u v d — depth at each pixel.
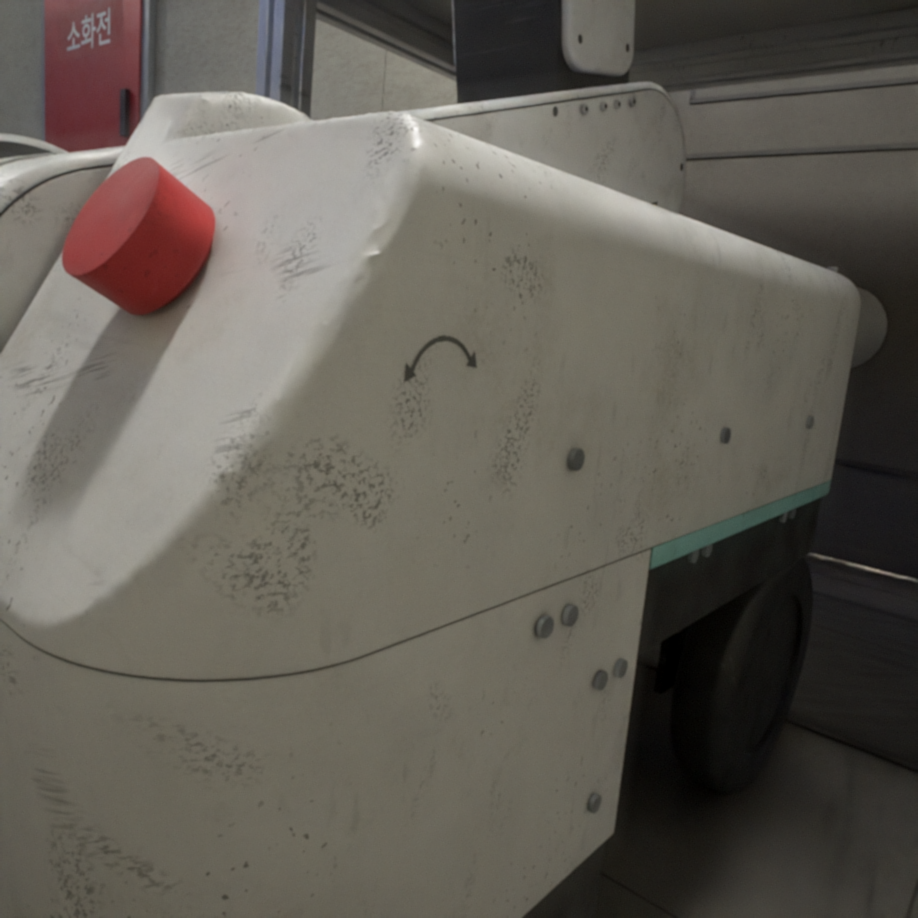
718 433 0.348
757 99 1.187
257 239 0.200
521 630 0.249
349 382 0.175
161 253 0.196
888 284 1.096
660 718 0.665
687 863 0.486
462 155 0.194
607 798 0.326
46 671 0.181
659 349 0.288
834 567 1.167
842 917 0.453
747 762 0.548
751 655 0.504
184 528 0.167
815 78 1.133
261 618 0.175
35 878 0.192
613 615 0.299
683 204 1.274
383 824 0.212
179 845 0.181
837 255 1.134
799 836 0.524
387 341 0.180
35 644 0.181
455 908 0.249
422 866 0.230
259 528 0.171
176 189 0.200
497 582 0.233
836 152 1.124
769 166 1.184
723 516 0.371
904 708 0.718
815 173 1.144
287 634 0.178
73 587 0.179
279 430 0.168
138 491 0.181
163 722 0.175
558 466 0.248
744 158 1.206
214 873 0.184
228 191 0.220
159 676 0.173
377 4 0.999
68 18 2.457
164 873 0.182
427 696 0.217
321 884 0.198
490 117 0.430
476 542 0.221
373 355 0.178
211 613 0.171
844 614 0.956
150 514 0.175
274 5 0.918
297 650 0.180
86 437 0.205
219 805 0.181
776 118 1.172
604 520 0.279
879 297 1.104
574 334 0.242
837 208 1.129
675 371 0.302
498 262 0.207
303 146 0.208
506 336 0.215
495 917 0.270
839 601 1.003
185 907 0.184
